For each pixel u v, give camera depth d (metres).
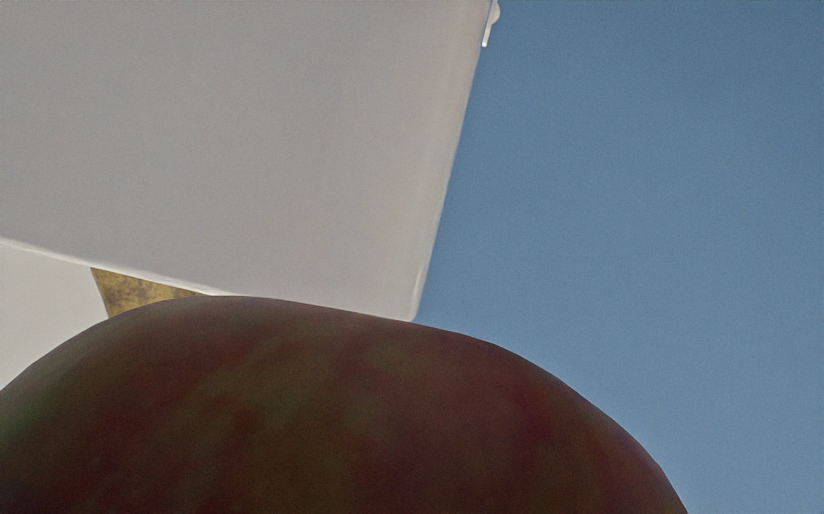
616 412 0.965
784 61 0.933
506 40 0.939
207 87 0.268
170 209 0.271
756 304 0.952
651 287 0.954
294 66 0.268
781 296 0.951
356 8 0.266
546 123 0.944
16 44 0.267
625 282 0.954
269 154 0.270
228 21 0.267
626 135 0.943
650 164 0.945
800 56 0.932
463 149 0.948
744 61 0.934
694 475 0.968
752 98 0.937
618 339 0.959
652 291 0.954
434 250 0.957
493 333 0.962
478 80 0.943
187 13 0.266
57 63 0.268
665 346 0.958
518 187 0.950
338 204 0.271
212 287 0.273
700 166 0.943
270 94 0.268
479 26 0.279
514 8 0.936
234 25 0.267
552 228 0.952
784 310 0.952
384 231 0.275
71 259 0.273
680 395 0.962
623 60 0.937
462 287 0.959
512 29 0.938
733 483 0.967
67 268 0.528
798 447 0.963
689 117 0.940
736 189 0.944
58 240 0.272
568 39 0.937
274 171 0.270
